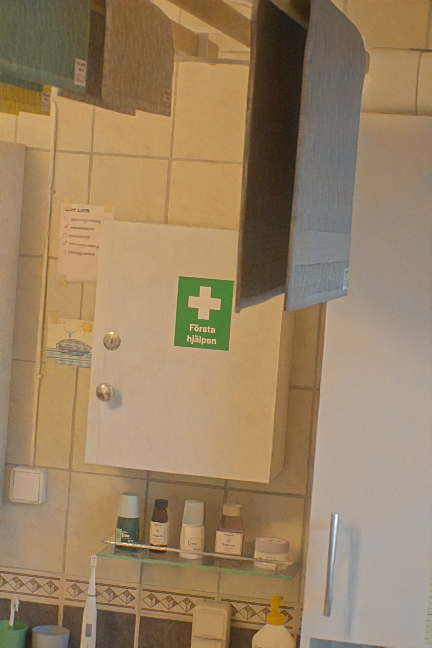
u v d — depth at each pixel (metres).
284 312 2.815
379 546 2.588
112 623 3.056
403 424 2.568
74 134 3.011
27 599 3.089
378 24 2.883
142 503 3.029
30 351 3.055
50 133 3.020
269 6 1.605
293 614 2.983
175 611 3.029
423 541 2.573
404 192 2.544
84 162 3.010
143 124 2.982
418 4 2.866
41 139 3.024
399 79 2.602
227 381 2.817
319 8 1.556
